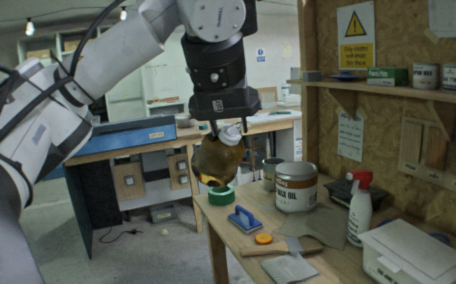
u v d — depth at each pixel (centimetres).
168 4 36.5
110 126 191.3
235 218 100.5
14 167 19.3
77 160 192.1
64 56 390.6
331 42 117.1
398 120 93.5
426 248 59.0
